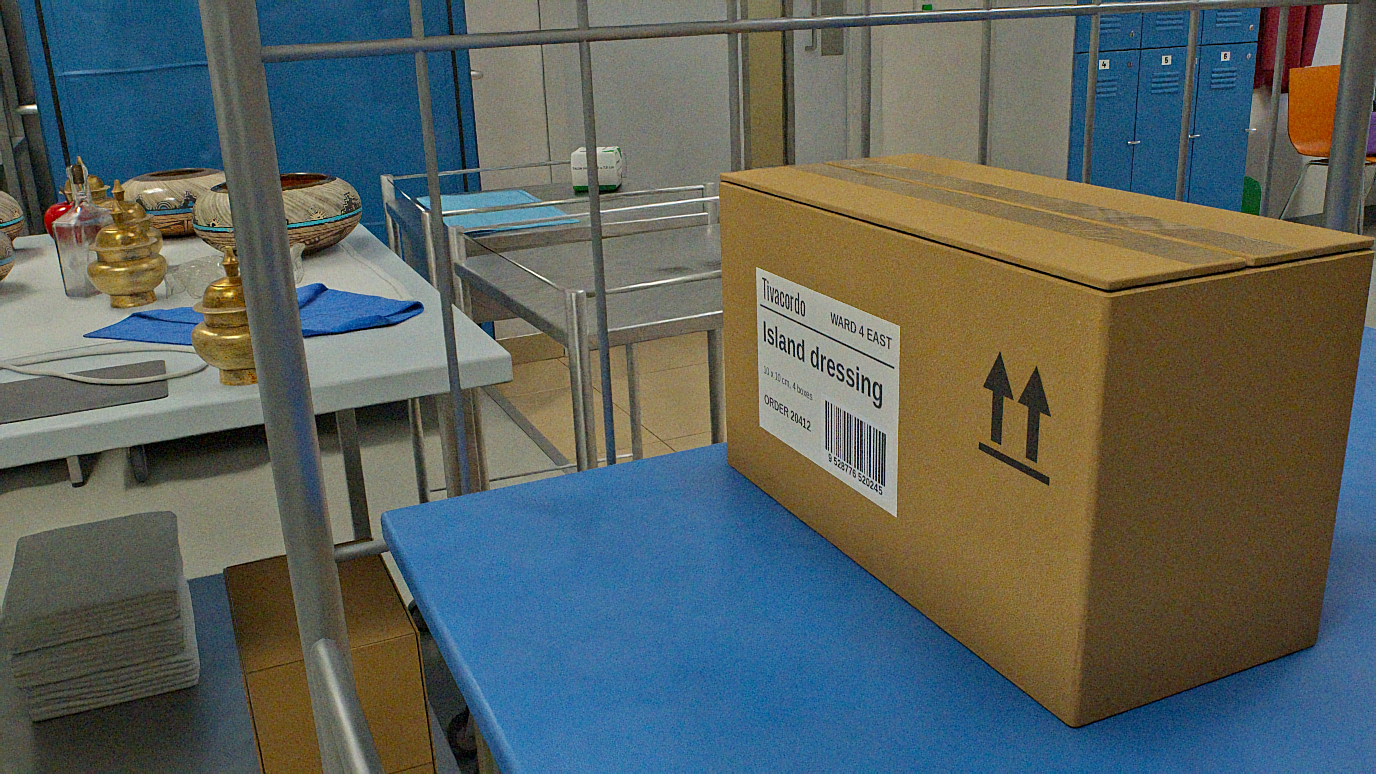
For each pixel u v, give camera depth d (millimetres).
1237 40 4412
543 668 474
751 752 416
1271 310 400
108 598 1703
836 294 525
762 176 602
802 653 477
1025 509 424
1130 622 415
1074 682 414
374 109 3042
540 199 2028
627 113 4096
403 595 2506
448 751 1607
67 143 2786
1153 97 4317
